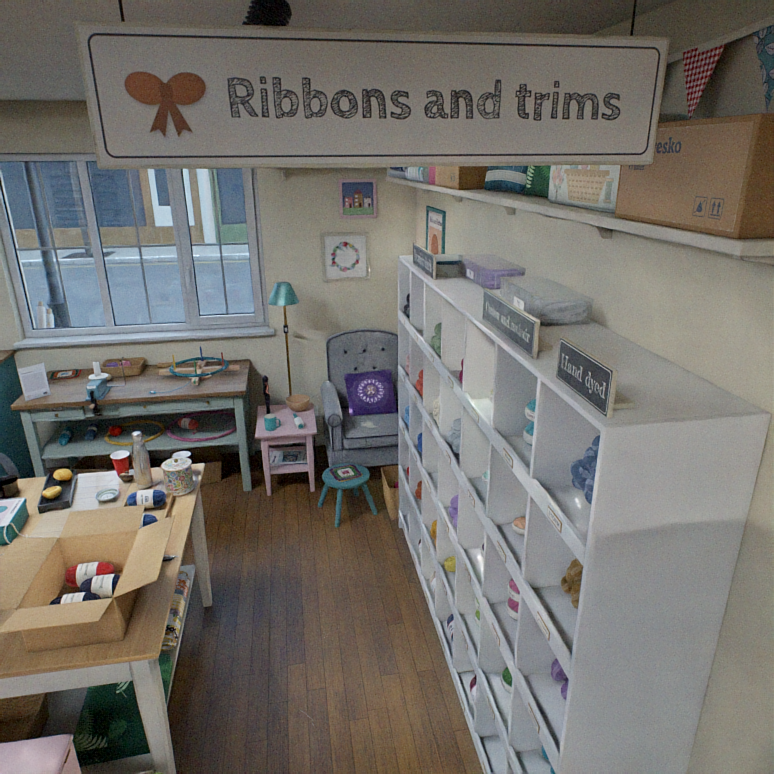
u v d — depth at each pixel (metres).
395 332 4.639
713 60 1.268
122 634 1.851
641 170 1.157
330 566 3.414
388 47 0.703
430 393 2.786
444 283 2.477
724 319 1.331
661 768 1.551
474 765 2.293
